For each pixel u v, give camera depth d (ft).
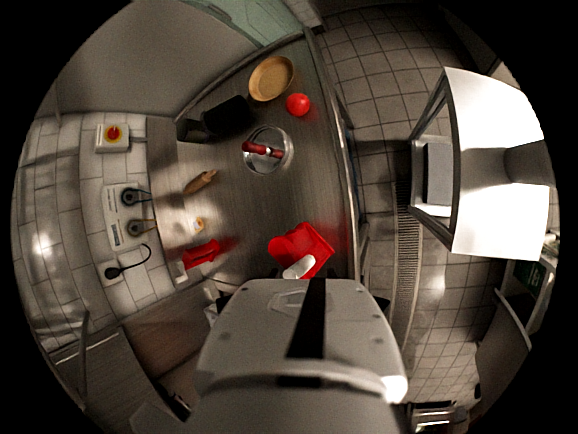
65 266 0.912
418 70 2.168
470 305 2.619
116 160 1.477
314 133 1.208
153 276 1.916
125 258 1.608
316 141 1.218
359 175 3.593
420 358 3.495
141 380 0.674
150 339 1.570
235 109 1.268
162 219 2.029
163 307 1.832
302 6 1.892
